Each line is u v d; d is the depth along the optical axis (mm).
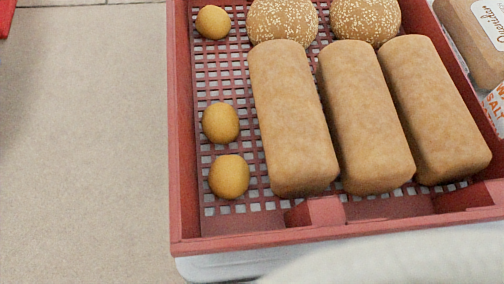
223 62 746
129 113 1544
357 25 728
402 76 624
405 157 532
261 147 648
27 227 1286
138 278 1223
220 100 693
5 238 1263
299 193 578
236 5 828
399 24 755
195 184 585
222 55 755
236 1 832
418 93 598
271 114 564
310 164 512
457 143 545
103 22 1796
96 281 1211
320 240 466
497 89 645
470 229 599
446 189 627
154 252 1268
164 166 1432
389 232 476
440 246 176
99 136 1482
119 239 1283
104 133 1490
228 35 778
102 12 1830
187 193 512
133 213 1332
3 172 1382
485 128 611
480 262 179
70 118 1516
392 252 173
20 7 1823
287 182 527
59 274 1215
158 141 1485
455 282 234
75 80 1613
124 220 1318
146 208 1344
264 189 614
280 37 707
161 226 1315
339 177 627
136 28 1788
